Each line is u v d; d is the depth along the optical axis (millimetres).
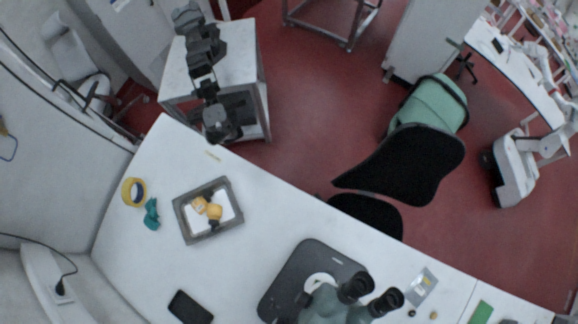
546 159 1029
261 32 1875
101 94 1021
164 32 1313
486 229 1302
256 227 660
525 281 1079
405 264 611
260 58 1276
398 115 1194
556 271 984
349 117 1590
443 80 1049
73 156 464
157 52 1371
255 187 695
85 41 1001
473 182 1423
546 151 765
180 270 618
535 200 1325
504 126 1577
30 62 335
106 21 801
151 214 626
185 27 500
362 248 634
